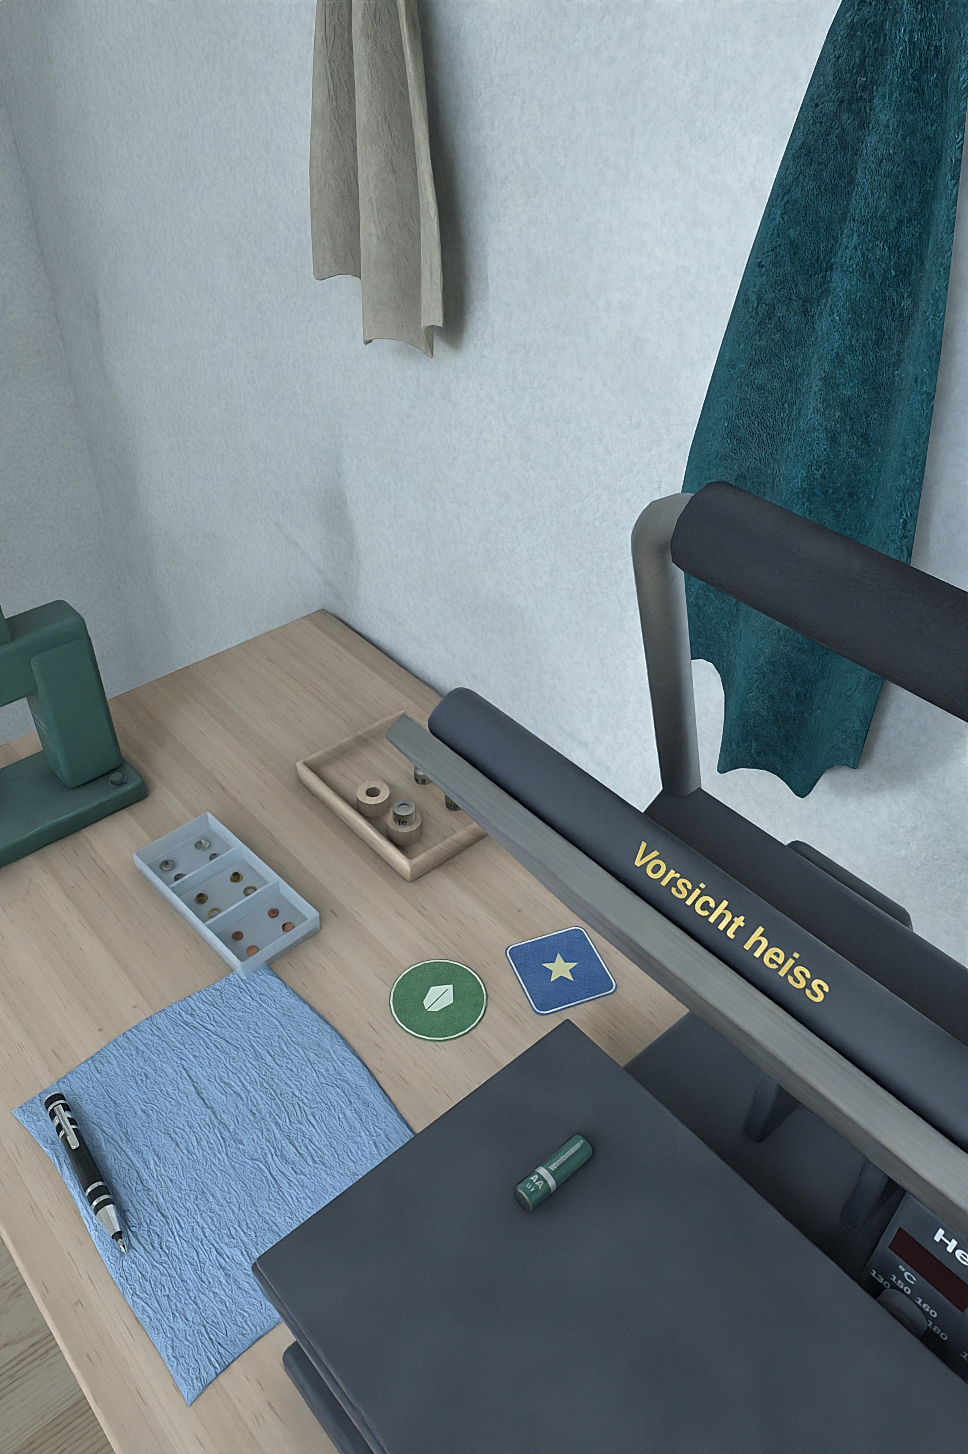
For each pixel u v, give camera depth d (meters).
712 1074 0.732
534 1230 0.582
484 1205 0.592
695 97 0.617
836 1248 0.642
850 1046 0.311
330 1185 0.697
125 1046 0.773
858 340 0.547
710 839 0.416
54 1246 0.664
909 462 0.548
